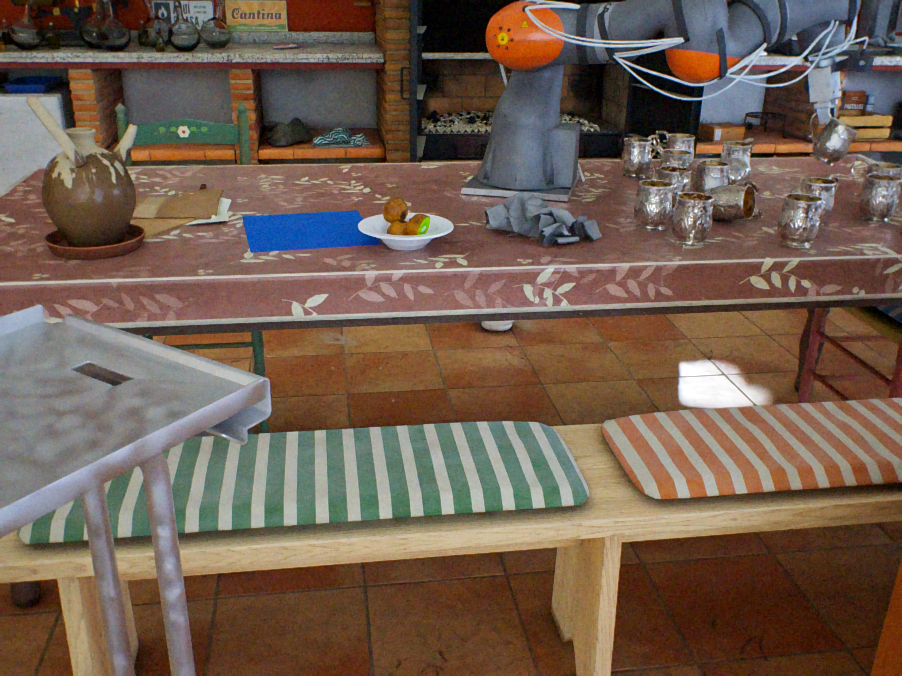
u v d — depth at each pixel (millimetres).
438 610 1896
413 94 3474
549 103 2185
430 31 4415
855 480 1509
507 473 1479
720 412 1696
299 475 1461
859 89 4979
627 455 1574
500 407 2782
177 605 925
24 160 3925
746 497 1505
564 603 1779
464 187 2223
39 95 3888
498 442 1575
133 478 1444
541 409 2774
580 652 1676
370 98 4608
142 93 4436
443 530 1403
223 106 4517
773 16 1961
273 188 2256
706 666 1756
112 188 1668
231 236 1850
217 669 1727
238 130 2598
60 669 1721
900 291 1813
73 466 698
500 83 4567
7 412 780
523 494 1437
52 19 4254
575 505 1474
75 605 1391
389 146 4078
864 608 1924
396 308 1665
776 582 2002
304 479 1453
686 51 1910
